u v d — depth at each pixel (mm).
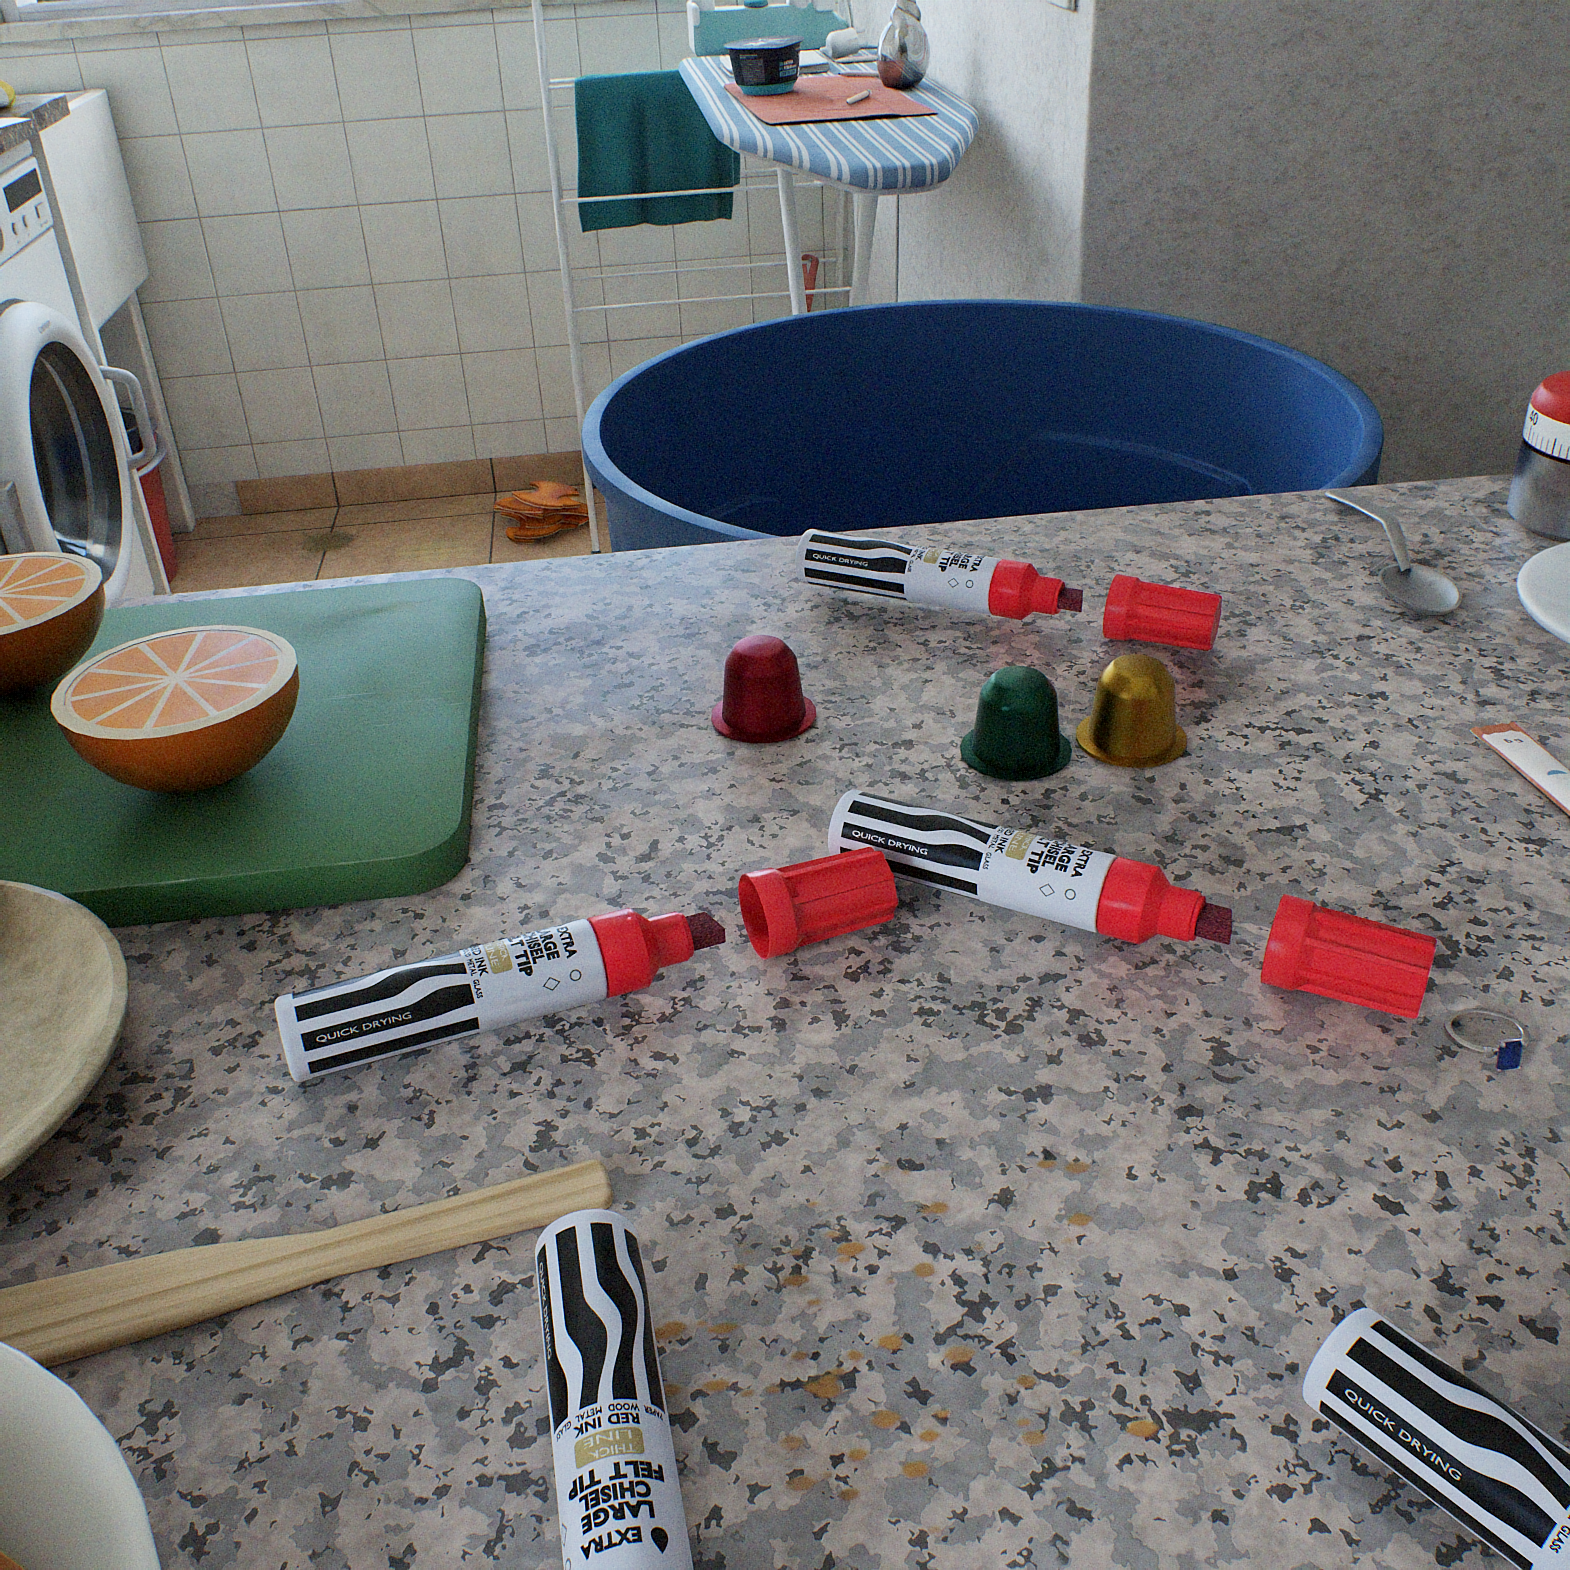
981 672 554
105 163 2637
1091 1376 303
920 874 430
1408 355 1709
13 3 2651
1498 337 1711
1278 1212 337
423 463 3165
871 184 1558
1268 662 552
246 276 2920
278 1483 290
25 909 420
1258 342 1312
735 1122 367
